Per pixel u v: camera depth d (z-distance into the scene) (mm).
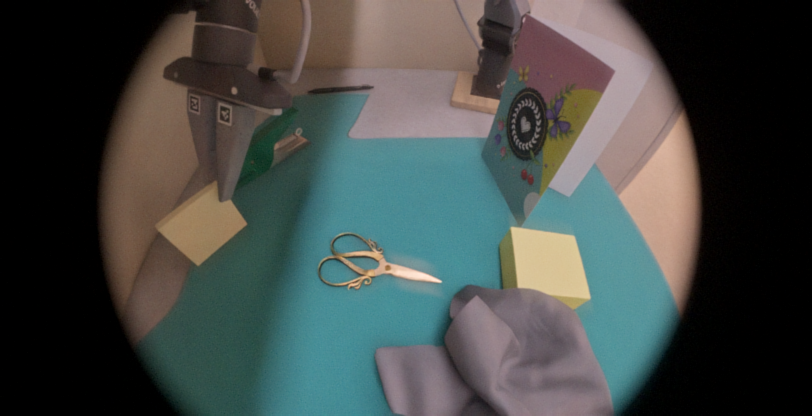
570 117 231
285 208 348
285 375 227
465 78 579
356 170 398
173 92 334
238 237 317
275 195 362
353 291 281
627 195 1651
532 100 283
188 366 223
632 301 277
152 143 306
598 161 969
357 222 338
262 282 283
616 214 359
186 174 377
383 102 527
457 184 386
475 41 486
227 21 186
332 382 227
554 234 289
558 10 520
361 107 511
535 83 273
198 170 393
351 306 271
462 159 422
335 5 525
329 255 307
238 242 313
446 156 425
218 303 264
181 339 237
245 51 210
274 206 350
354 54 611
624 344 247
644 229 1473
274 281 284
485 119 502
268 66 625
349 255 302
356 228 332
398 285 287
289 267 296
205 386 214
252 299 270
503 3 392
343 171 396
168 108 329
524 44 280
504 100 340
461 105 518
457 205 361
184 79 215
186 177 377
